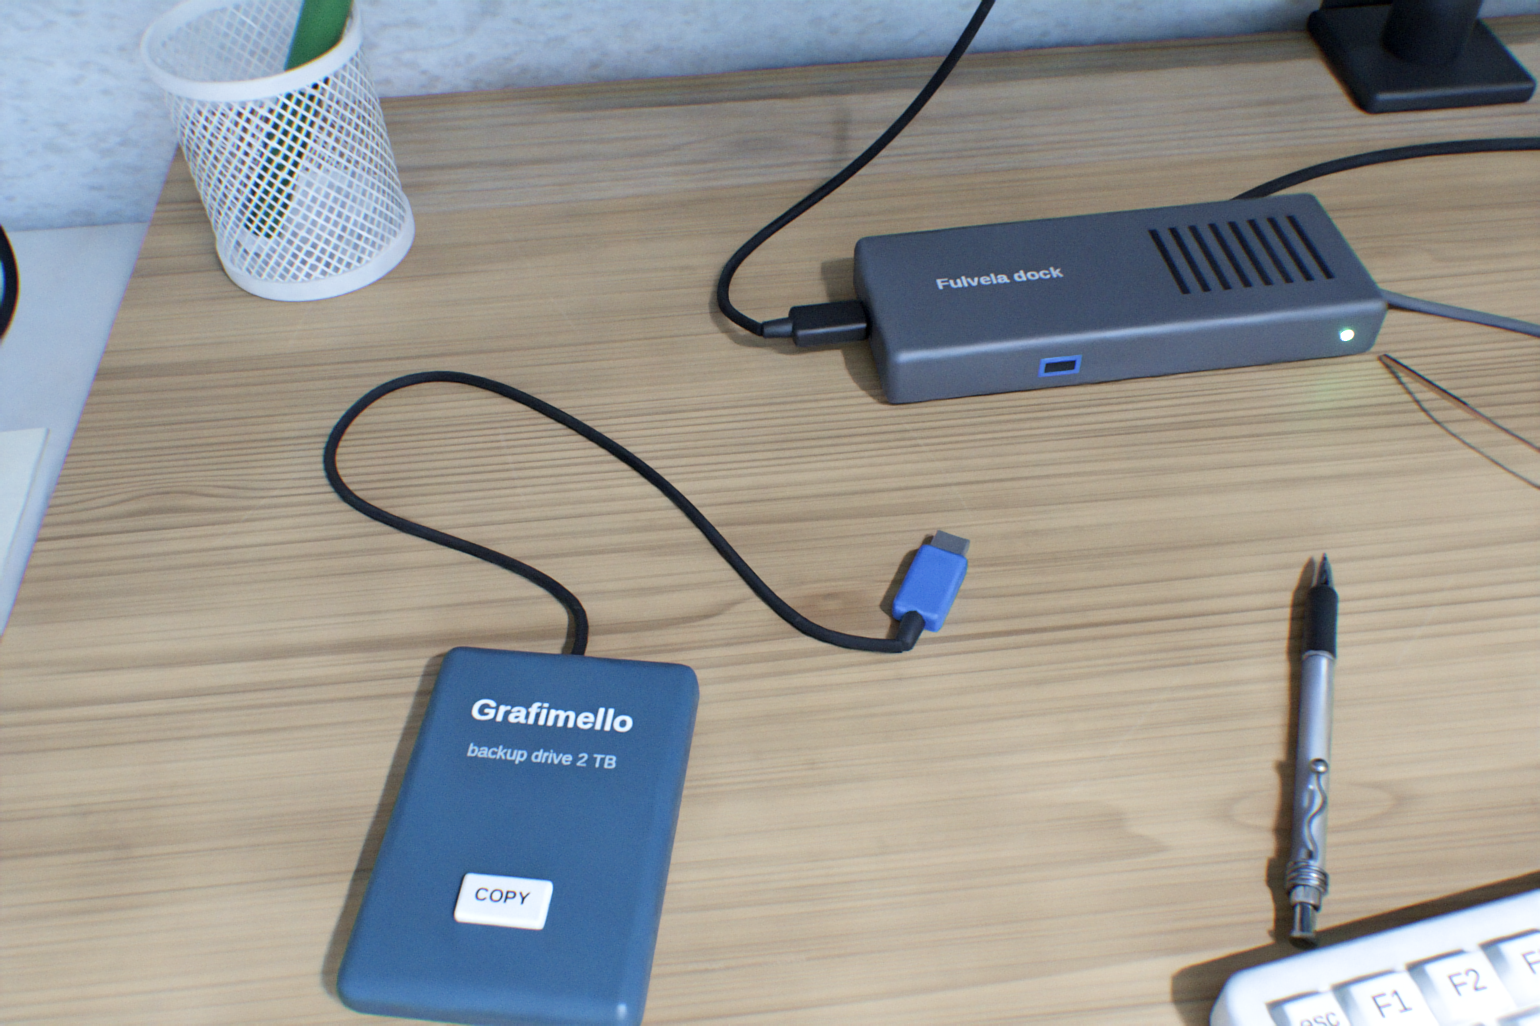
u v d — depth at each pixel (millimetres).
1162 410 502
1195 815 389
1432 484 473
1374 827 385
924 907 372
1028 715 413
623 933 349
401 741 413
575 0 687
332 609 448
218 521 476
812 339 511
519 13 689
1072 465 484
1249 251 519
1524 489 471
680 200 600
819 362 525
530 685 402
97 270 709
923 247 526
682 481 484
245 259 574
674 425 503
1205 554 455
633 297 555
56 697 427
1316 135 621
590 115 649
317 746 412
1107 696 417
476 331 543
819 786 399
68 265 713
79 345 669
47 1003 360
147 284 569
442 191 609
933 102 649
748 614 442
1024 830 387
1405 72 633
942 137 628
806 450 493
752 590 449
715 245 577
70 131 713
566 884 359
